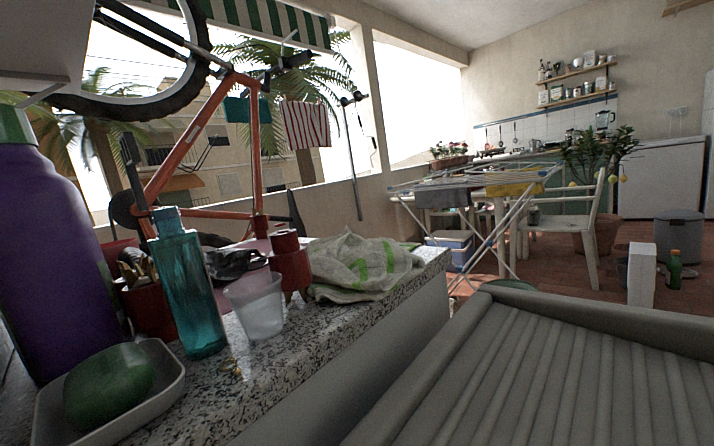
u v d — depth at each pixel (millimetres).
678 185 2843
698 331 301
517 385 292
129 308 311
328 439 299
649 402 262
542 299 400
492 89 4242
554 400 273
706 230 2586
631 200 3101
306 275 366
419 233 3409
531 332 362
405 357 406
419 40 3300
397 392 279
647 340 332
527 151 4079
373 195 2752
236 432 221
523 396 279
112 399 205
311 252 585
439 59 3843
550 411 262
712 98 2654
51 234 276
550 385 289
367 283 352
